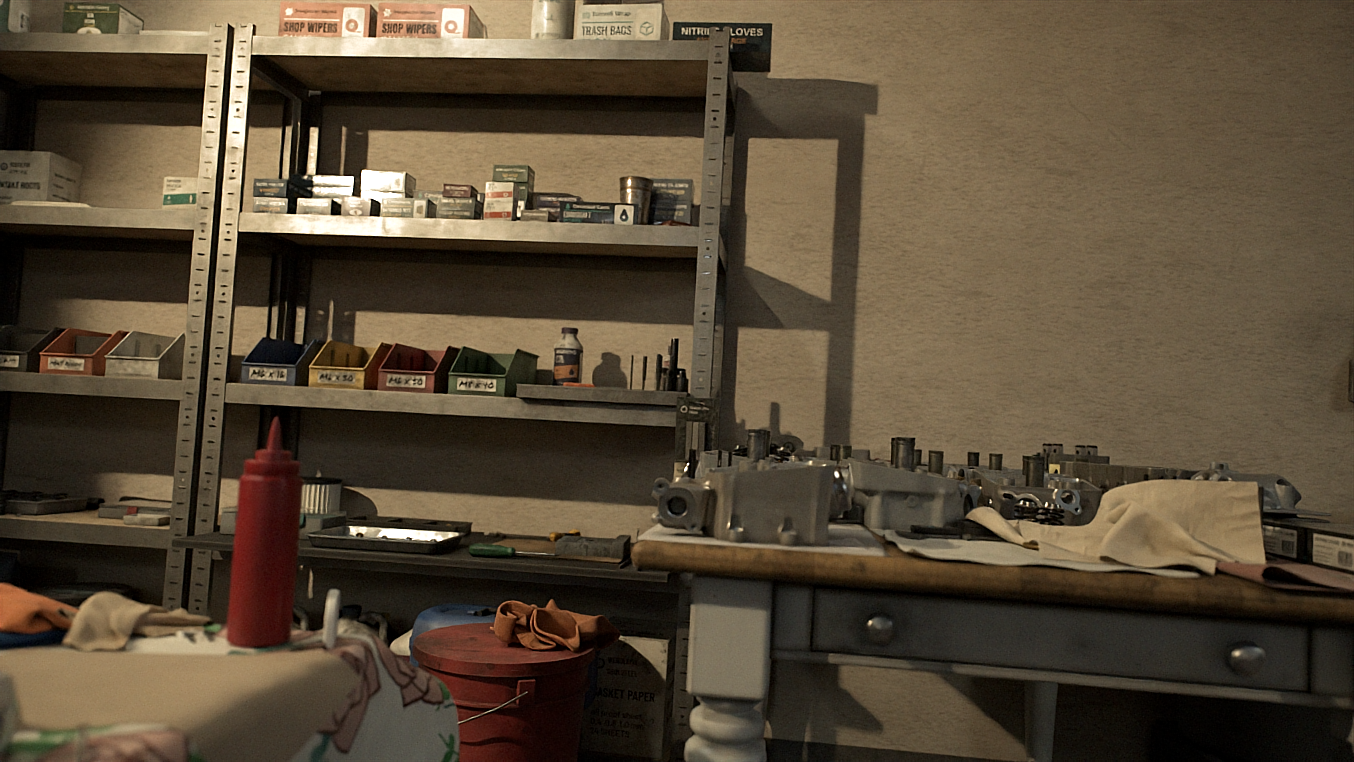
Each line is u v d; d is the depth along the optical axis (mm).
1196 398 2368
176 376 2387
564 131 2592
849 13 2522
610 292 2552
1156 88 2421
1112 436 2385
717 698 1020
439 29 2336
